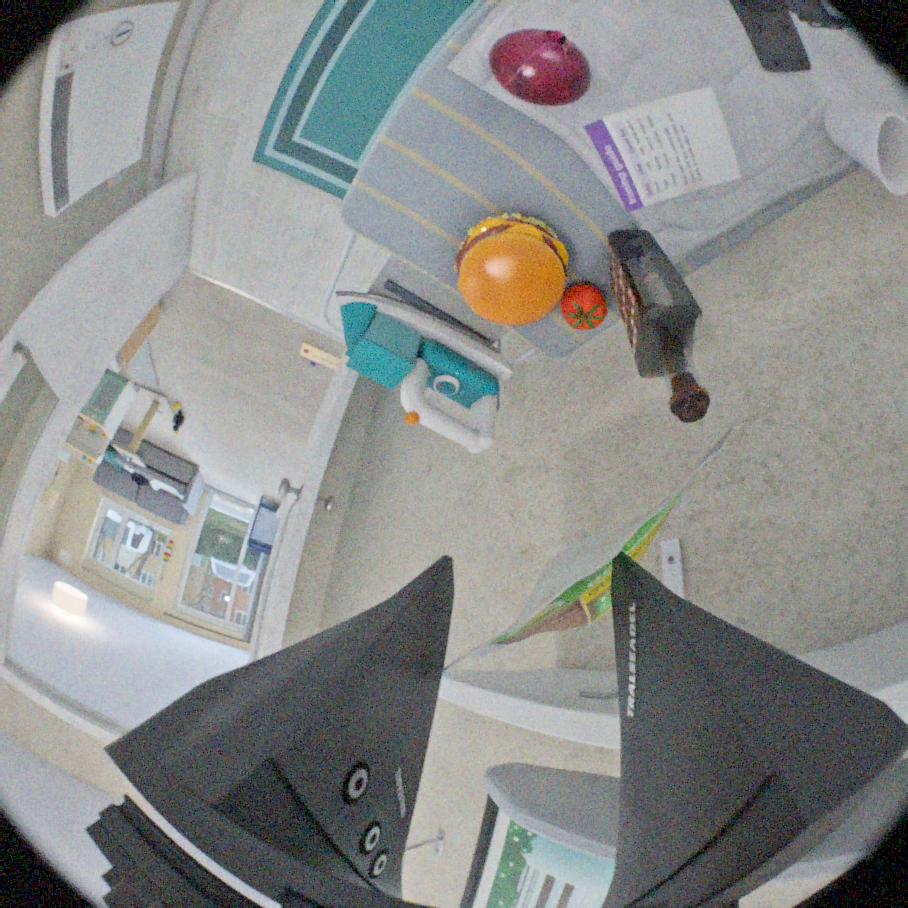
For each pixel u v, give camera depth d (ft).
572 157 0.748
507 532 1.541
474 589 1.565
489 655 1.289
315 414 7.554
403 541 2.439
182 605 11.788
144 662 5.287
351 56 1.628
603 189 0.819
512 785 0.543
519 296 0.969
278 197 3.126
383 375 1.428
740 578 0.636
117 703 2.742
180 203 2.638
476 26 0.401
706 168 0.619
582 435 1.373
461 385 1.585
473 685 0.597
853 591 0.336
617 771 0.613
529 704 0.468
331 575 3.783
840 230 0.440
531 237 0.870
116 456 9.714
